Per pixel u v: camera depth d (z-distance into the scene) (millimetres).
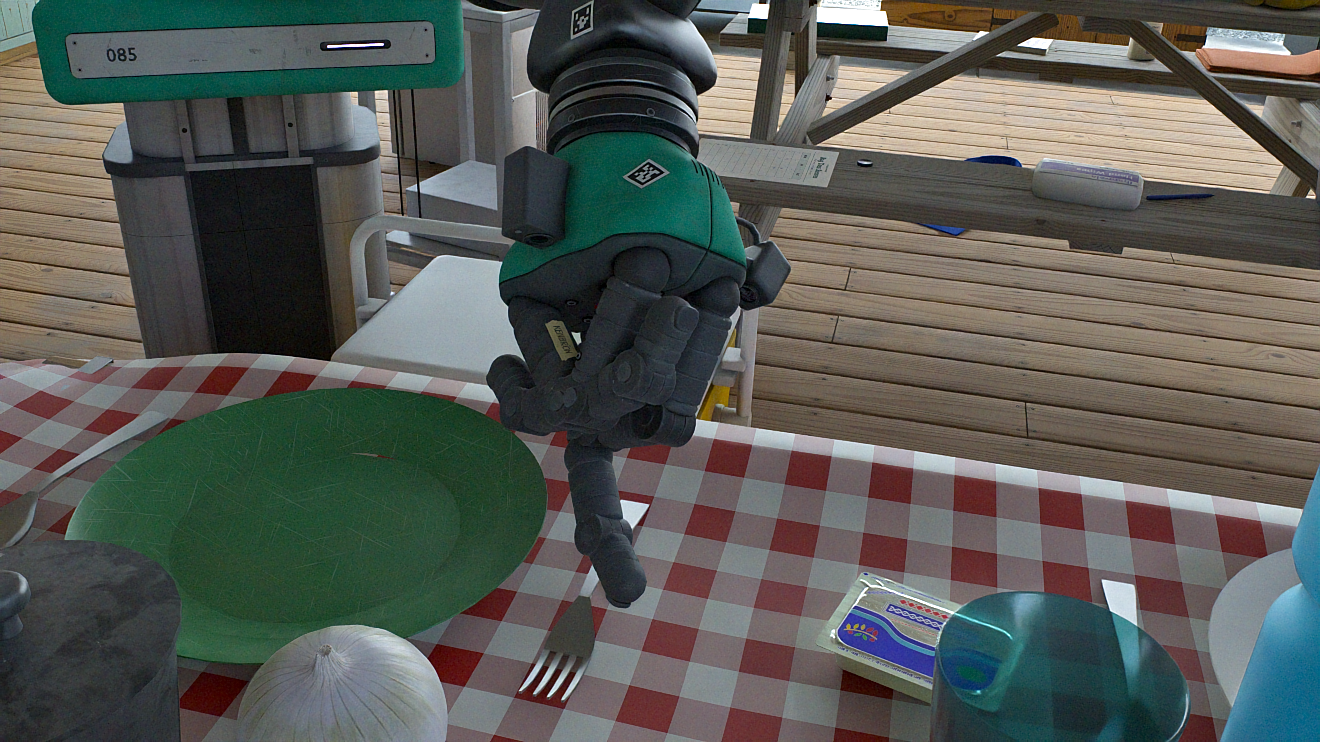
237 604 599
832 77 3138
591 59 446
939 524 672
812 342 2553
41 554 469
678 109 445
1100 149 3863
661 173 413
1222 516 673
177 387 791
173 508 666
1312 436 2252
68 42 931
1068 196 2087
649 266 399
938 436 2219
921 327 2633
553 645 581
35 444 729
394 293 2509
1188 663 582
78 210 3142
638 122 434
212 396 779
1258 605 598
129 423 750
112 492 658
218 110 1224
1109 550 654
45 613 433
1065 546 657
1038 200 2101
